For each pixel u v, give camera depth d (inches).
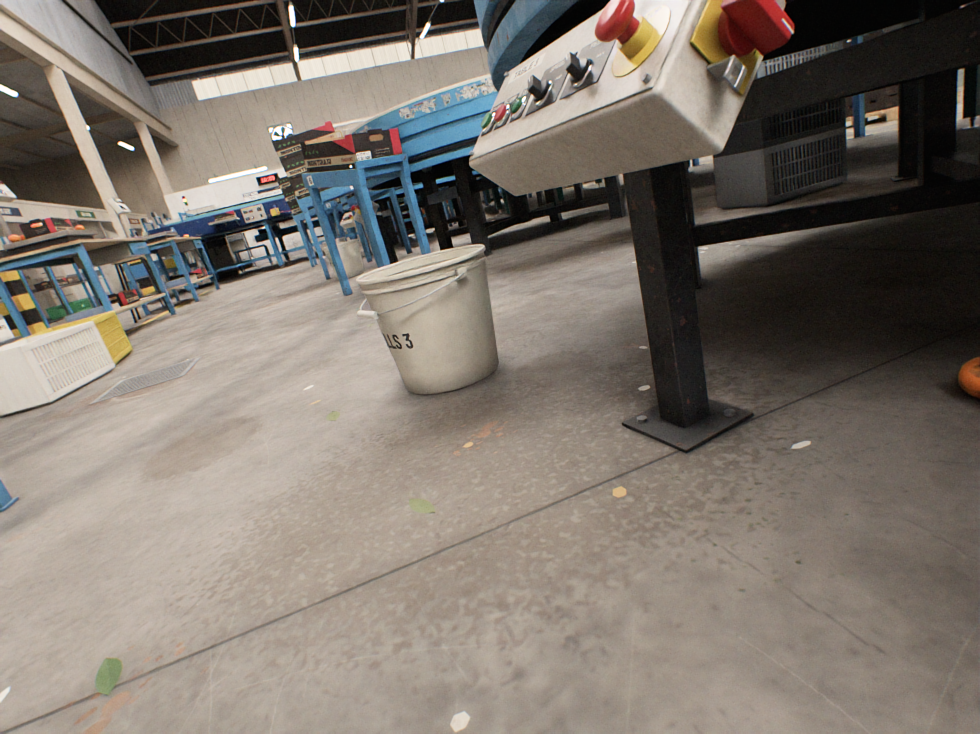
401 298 40.78
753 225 51.46
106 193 448.83
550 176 25.66
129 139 779.72
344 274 122.11
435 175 176.66
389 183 160.80
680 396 28.18
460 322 42.24
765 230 51.18
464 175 122.75
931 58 27.68
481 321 43.78
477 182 123.69
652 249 26.10
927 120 62.62
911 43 28.31
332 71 846.00
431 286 40.38
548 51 24.89
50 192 766.10
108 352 105.03
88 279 187.06
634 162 20.78
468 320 42.64
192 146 808.48
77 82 465.36
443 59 891.80
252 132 829.32
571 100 20.70
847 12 70.92
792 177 95.94
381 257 107.58
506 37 31.22
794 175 95.88
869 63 30.64
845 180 99.85
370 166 103.54
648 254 26.48
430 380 43.85
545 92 22.55
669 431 28.94
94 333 98.78
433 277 40.08
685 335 27.44
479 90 104.00
